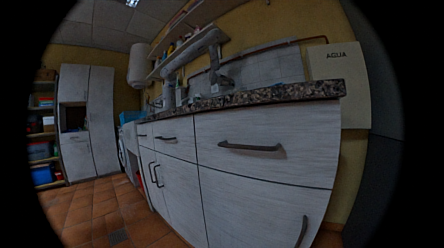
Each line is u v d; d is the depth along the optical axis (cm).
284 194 20.8
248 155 25.6
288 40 54.6
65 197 72.9
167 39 112.7
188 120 37.7
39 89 68.6
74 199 76.3
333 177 14.6
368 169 32.3
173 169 48.4
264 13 62.2
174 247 55.5
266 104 22.0
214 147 31.8
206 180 35.5
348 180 43.6
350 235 30.1
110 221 66.1
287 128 19.8
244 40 77.0
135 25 132.2
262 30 66.7
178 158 45.6
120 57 191.0
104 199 93.5
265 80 72.0
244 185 27.0
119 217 73.8
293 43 55.5
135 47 142.5
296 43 54.4
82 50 123.7
